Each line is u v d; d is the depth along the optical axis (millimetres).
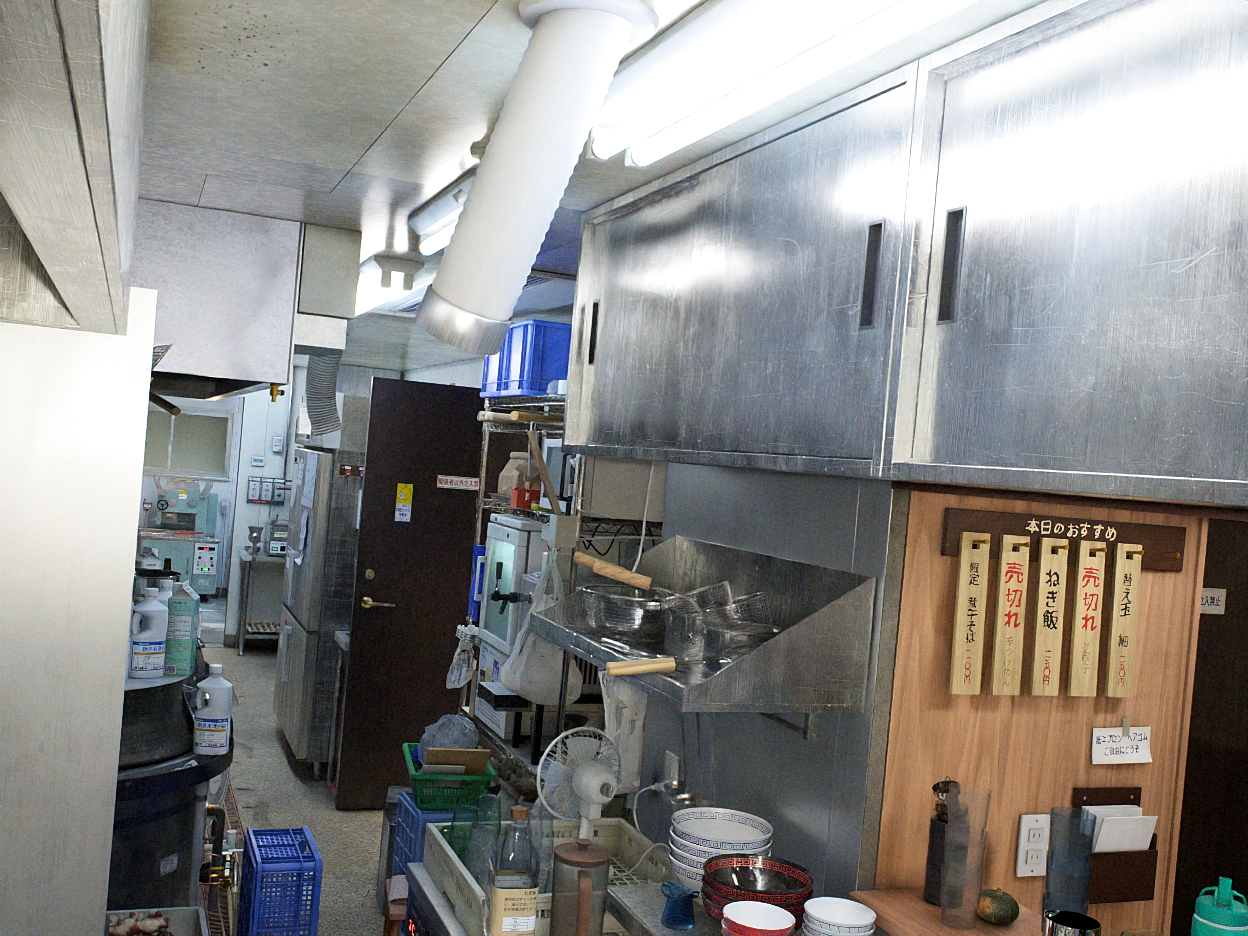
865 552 2311
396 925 3922
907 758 2284
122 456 1969
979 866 2356
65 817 1961
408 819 4495
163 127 2352
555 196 1609
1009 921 2120
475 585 4980
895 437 1591
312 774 6528
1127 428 1258
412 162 2461
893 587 2256
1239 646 3911
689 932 2293
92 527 1957
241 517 10111
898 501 2251
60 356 1929
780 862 2342
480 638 5031
